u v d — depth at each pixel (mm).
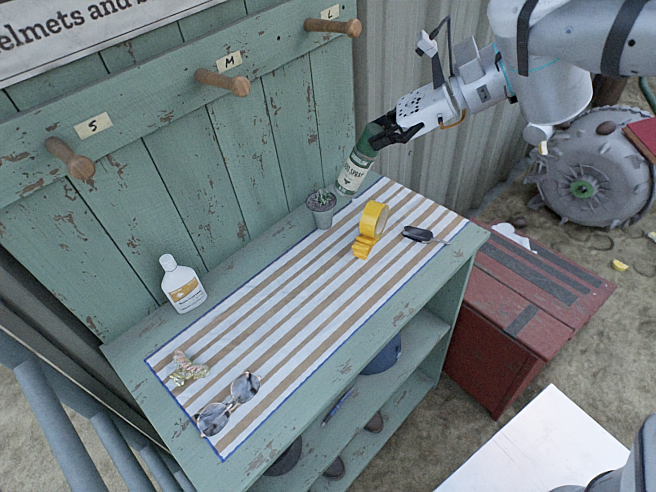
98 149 629
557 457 750
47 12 510
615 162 1790
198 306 904
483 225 1726
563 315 1214
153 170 732
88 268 739
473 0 1276
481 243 960
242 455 694
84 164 502
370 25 971
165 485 1016
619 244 2061
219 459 693
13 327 717
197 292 878
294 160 983
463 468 751
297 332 839
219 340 842
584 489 597
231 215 926
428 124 761
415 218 1022
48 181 602
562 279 1515
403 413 1543
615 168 1805
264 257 982
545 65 566
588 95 619
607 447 754
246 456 692
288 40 777
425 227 998
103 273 766
